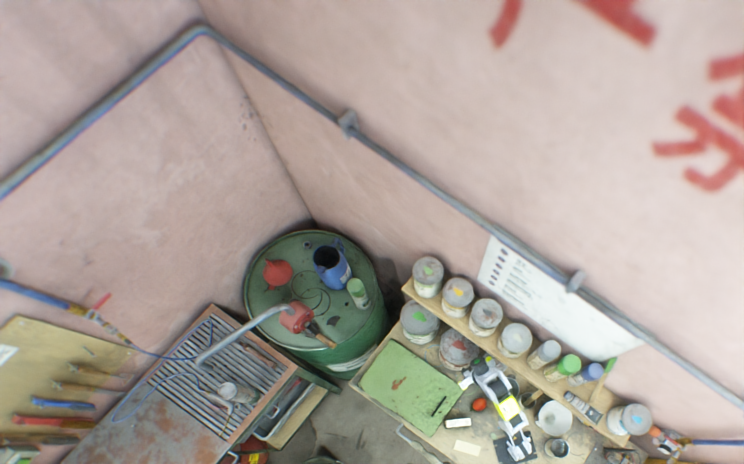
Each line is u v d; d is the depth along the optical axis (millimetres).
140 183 1108
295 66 929
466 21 573
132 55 913
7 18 721
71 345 1219
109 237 1127
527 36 538
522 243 968
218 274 1596
